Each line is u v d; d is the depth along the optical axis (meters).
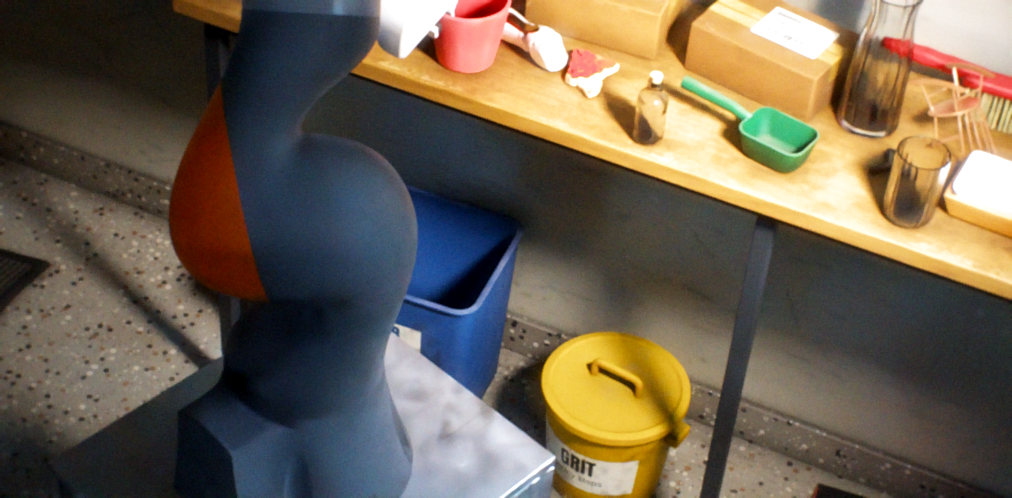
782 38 2.437
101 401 3.061
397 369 2.207
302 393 1.906
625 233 2.946
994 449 2.879
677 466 3.037
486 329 2.958
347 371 1.899
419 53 2.488
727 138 2.395
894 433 2.951
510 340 3.194
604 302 3.058
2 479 2.925
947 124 2.448
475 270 3.070
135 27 3.153
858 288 2.806
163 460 2.079
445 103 2.449
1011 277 2.229
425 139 3.014
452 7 2.403
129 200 3.417
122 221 3.394
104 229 3.374
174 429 2.114
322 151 1.802
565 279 3.065
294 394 1.907
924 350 2.822
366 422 1.974
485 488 2.079
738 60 2.437
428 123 2.989
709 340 3.006
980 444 2.886
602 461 2.855
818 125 2.428
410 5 2.290
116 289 3.260
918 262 2.266
